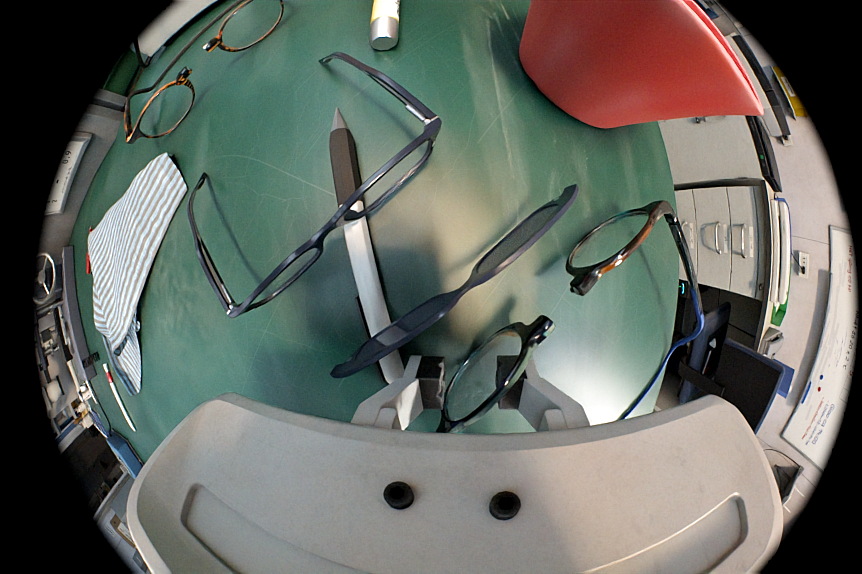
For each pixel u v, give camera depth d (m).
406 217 0.098
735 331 0.674
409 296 0.106
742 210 0.332
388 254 0.101
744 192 0.294
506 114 0.089
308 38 0.060
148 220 0.065
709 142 0.386
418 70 0.078
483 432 0.131
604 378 0.133
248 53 0.053
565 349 0.123
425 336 0.112
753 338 0.533
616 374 0.134
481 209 0.100
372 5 0.057
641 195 0.105
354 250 0.089
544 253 0.108
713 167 0.427
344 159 0.079
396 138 0.088
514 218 0.103
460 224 0.101
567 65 0.054
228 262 0.091
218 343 0.100
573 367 0.127
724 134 0.288
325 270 0.099
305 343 0.106
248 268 0.094
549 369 0.124
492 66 0.080
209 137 0.068
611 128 0.093
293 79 0.070
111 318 0.058
